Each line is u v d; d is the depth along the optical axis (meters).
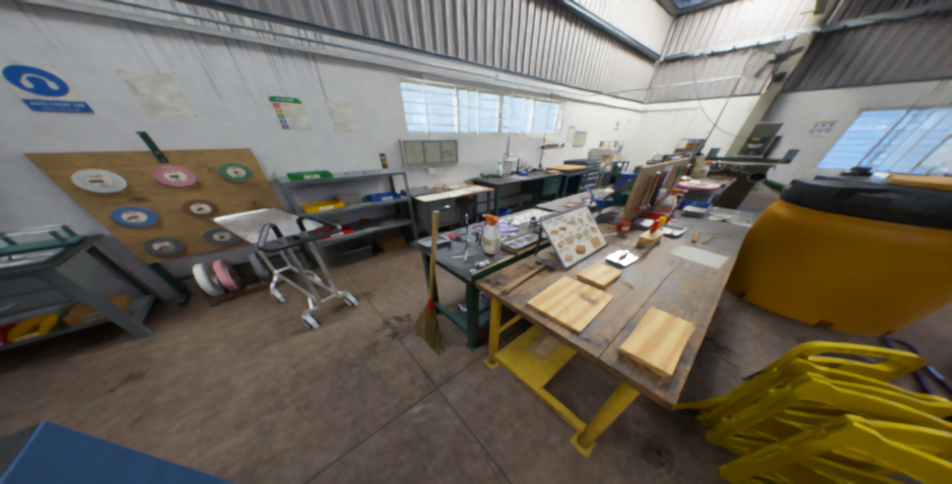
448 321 1.686
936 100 3.466
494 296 0.932
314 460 0.961
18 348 1.482
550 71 3.585
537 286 0.967
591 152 5.156
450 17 2.404
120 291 1.744
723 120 5.051
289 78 1.791
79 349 1.473
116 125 1.424
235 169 1.777
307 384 1.258
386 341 1.522
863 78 3.866
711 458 0.962
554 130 4.205
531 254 1.267
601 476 0.913
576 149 4.807
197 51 1.484
